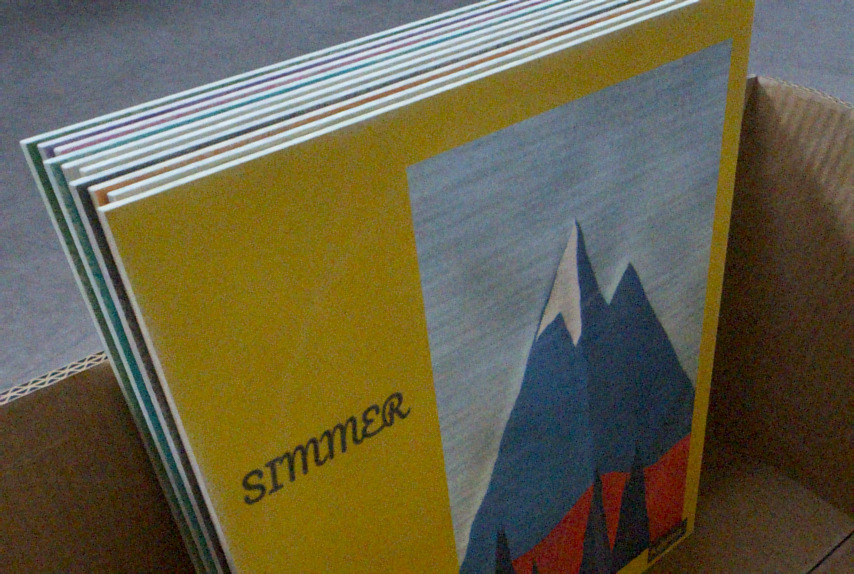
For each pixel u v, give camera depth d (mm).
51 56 1043
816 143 463
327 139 255
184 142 248
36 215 804
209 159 242
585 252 357
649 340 419
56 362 665
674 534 537
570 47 302
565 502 435
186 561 400
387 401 320
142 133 249
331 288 280
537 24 313
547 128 312
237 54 1059
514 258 331
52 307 711
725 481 587
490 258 322
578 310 372
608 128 333
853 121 443
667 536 532
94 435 314
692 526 550
